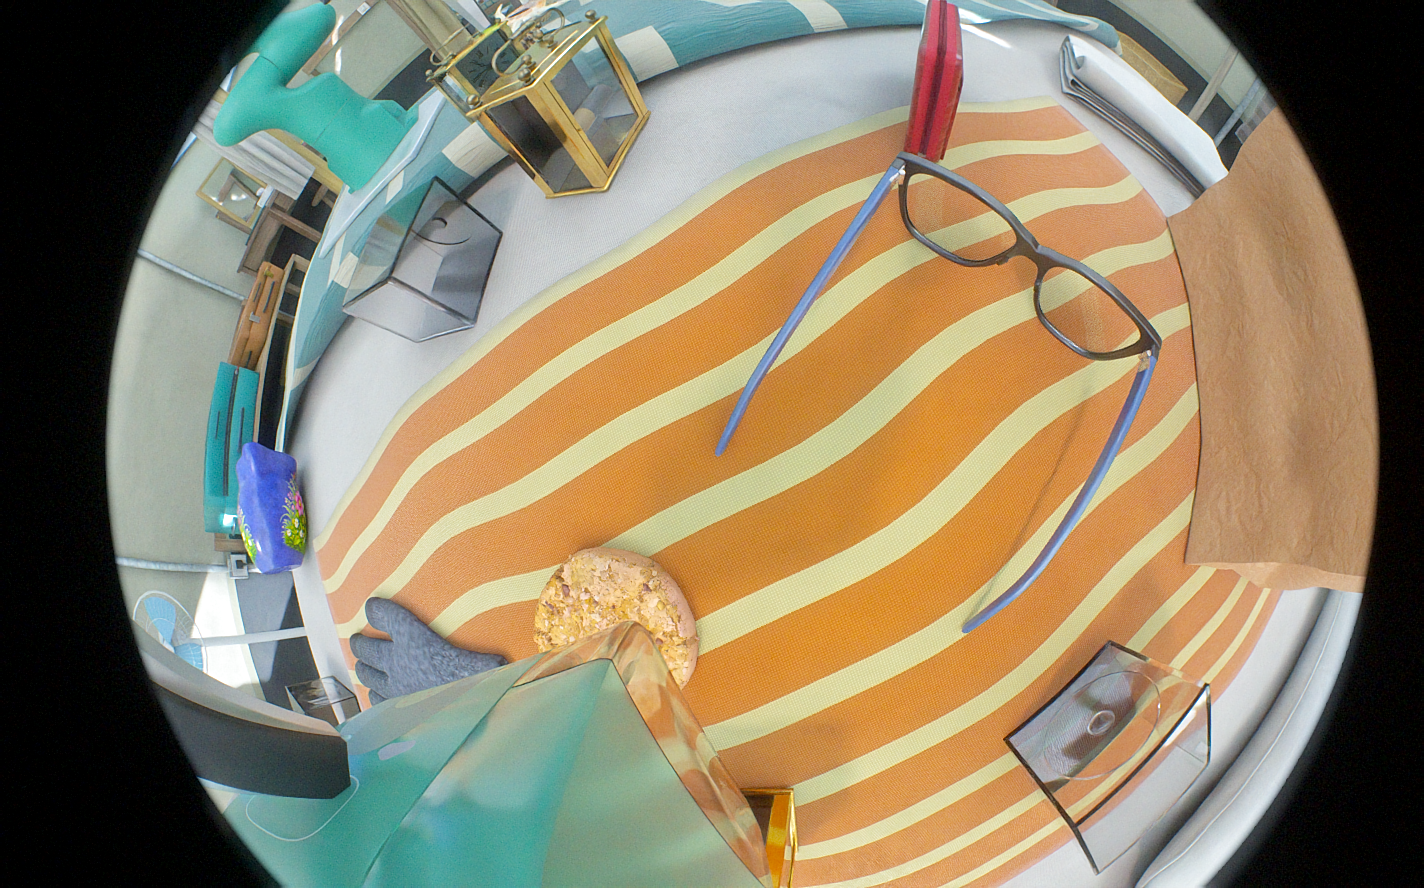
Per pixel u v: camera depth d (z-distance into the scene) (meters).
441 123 0.298
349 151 0.240
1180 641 0.105
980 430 0.149
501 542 0.182
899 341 0.160
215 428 0.385
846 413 0.160
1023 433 0.145
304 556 0.242
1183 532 0.116
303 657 0.699
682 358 0.176
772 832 0.108
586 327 0.188
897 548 0.149
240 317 0.616
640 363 0.179
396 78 0.914
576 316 0.190
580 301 0.191
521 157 0.168
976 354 0.153
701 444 0.169
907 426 0.155
